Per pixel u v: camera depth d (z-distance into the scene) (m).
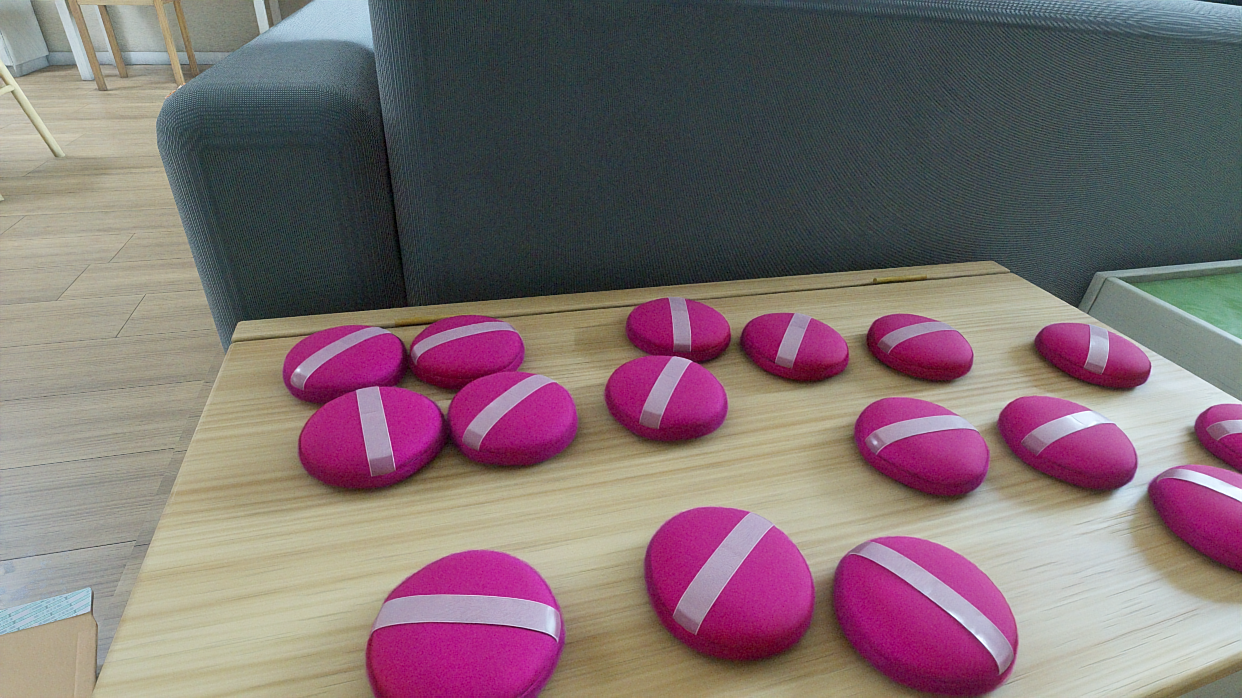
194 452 0.349
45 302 1.306
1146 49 0.605
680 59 0.481
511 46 0.442
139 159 2.148
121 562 0.784
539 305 0.519
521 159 0.487
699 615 0.261
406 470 0.336
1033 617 0.291
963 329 0.531
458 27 0.426
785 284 0.583
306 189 0.453
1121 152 0.670
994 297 0.590
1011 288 0.610
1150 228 0.752
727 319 0.519
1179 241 0.783
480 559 0.276
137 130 2.456
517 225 0.516
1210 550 0.323
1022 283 0.622
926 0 0.517
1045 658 0.273
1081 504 0.358
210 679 0.243
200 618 0.264
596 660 0.261
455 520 0.320
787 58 0.505
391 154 0.480
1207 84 0.653
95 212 1.731
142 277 1.425
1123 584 0.310
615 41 0.460
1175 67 0.628
